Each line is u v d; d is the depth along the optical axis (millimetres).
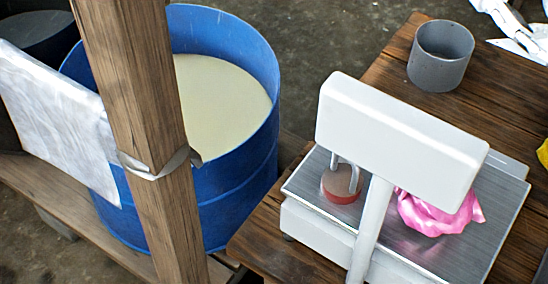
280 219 971
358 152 671
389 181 675
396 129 608
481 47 1267
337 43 2415
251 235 1001
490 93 1190
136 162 820
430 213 832
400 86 1200
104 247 1651
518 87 1200
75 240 1882
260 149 1430
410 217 859
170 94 755
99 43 656
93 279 1810
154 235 1005
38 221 1927
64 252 1862
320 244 946
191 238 1036
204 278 1191
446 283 840
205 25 1662
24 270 1826
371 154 660
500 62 1241
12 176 1789
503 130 1135
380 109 615
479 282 840
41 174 1794
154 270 1611
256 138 1378
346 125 651
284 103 2226
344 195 898
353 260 864
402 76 1216
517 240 998
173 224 946
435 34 1213
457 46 1211
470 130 1135
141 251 1627
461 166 588
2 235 1896
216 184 1390
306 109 2209
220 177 1376
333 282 952
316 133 696
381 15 2515
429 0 2573
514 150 1107
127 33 626
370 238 796
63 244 1879
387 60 1243
